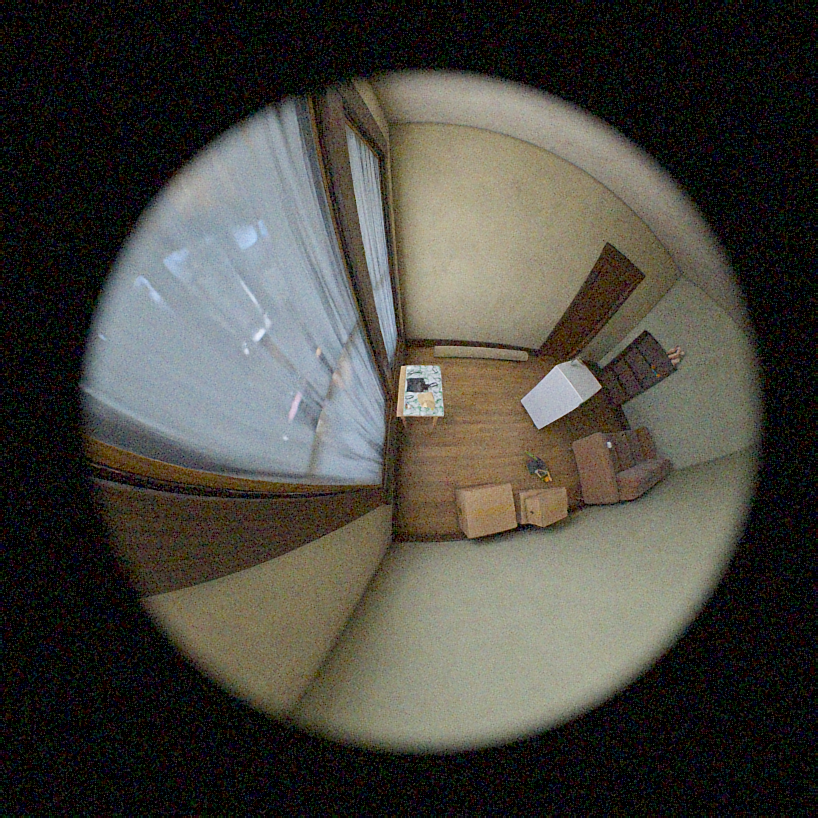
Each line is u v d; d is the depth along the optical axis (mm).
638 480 739
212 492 97
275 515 179
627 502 827
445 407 2015
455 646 198
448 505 1491
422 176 549
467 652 169
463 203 756
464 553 923
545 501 1007
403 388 1398
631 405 1674
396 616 340
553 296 1479
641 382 1423
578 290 1283
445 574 663
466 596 453
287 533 193
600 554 411
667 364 882
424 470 1661
